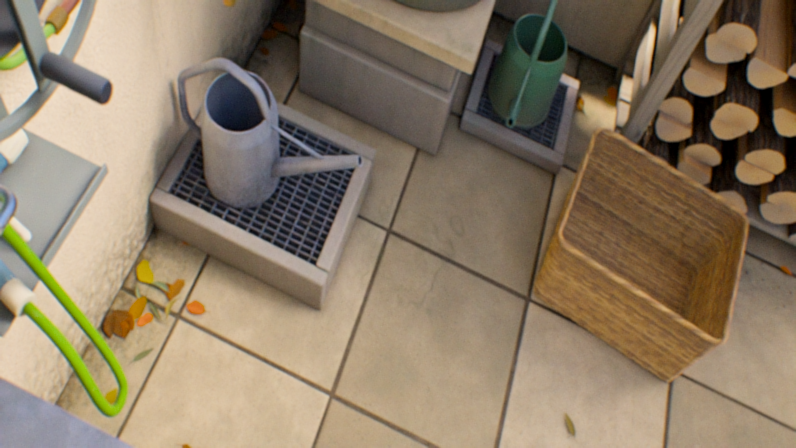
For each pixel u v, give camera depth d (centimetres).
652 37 190.9
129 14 126.1
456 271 174.6
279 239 160.8
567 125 197.8
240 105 161.6
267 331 158.8
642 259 185.0
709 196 170.0
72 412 143.3
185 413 147.1
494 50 207.2
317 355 158.1
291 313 161.8
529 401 161.4
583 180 186.3
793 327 183.8
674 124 176.1
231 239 155.7
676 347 158.3
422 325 166.0
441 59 162.5
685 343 154.4
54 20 97.6
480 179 189.5
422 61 171.0
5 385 62.1
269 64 196.0
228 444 145.6
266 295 162.9
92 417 143.5
